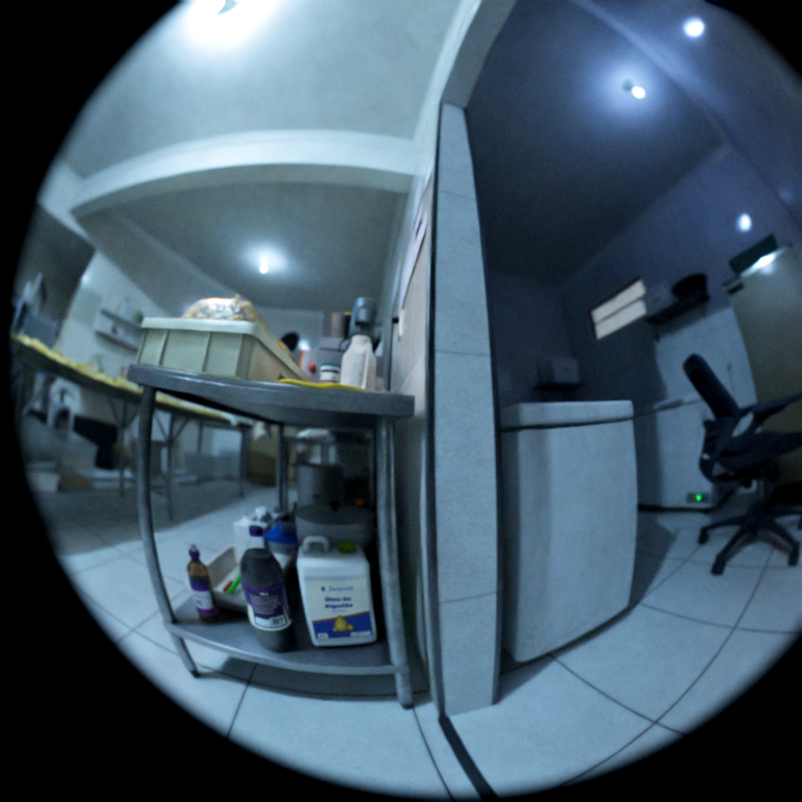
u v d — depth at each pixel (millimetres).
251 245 2626
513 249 3133
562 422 646
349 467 3887
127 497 754
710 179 1421
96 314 1135
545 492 562
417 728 170
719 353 1583
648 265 2377
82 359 931
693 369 944
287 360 597
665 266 2157
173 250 2231
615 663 305
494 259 3333
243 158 1266
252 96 982
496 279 3632
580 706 186
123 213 1235
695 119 1032
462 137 875
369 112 1427
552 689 278
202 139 1112
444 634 331
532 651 391
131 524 528
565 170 1967
